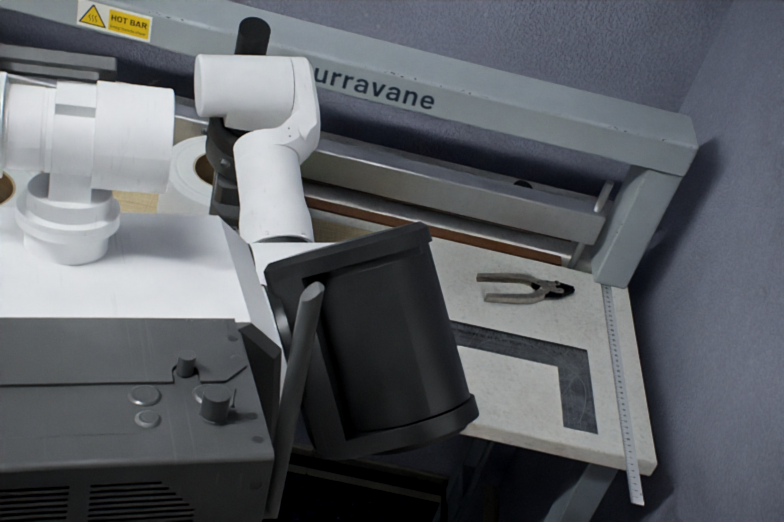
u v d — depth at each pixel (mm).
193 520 617
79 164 691
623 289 1662
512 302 1570
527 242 1693
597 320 1593
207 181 1520
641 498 1358
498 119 1487
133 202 1541
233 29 1440
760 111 1476
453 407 788
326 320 797
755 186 1436
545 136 1499
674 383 1548
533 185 1814
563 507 1507
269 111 1214
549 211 1604
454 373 796
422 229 795
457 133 1834
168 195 1437
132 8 1423
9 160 684
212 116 1211
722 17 1684
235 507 621
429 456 2321
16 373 625
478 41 1730
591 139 1498
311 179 1605
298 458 2283
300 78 1204
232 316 711
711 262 1517
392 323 775
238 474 609
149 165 691
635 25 1699
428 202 1607
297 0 1707
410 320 778
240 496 618
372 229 1627
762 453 1260
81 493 587
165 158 691
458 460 2225
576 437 1408
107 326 677
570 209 1602
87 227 712
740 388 1347
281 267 781
